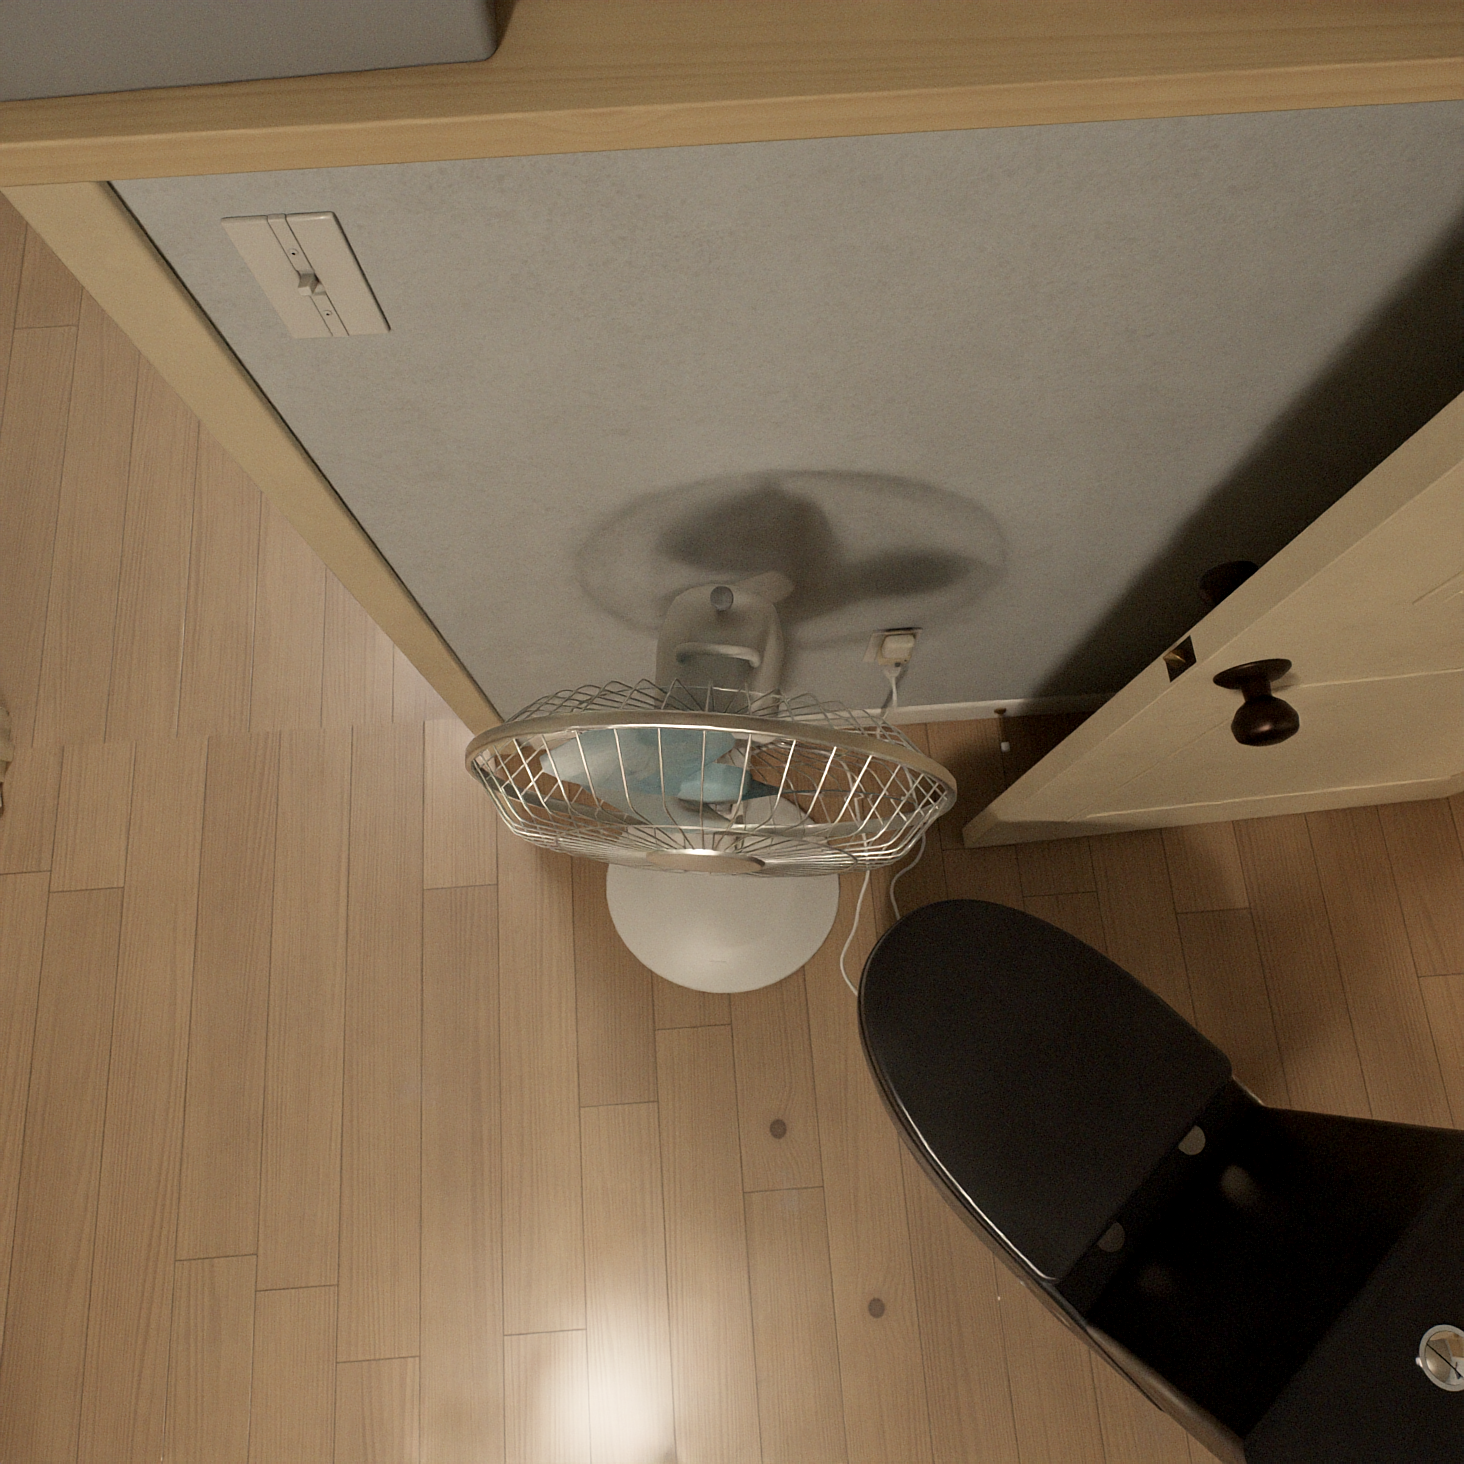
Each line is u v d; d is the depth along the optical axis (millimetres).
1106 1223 1236
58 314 2109
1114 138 648
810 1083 1712
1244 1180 1199
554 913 1787
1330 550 701
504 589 1221
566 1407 1588
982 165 661
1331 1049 1726
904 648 1421
